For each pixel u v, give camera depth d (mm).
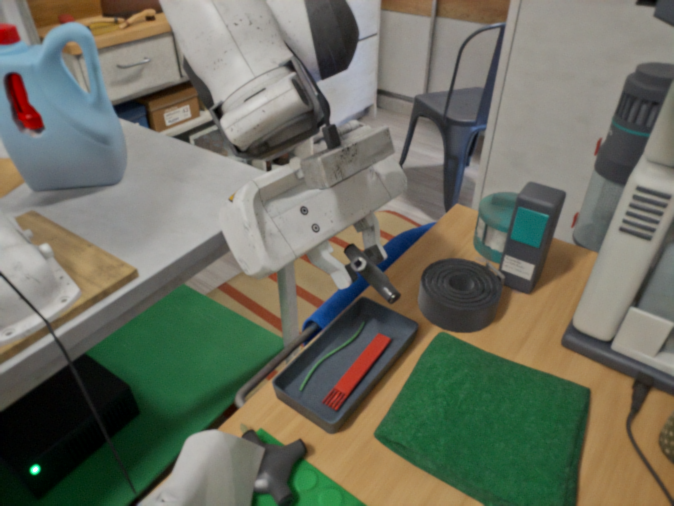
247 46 415
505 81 1020
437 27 2876
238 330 1428
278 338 1404
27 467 990
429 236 680
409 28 2941
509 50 986
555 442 413
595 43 892
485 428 421
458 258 586
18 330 683
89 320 747
